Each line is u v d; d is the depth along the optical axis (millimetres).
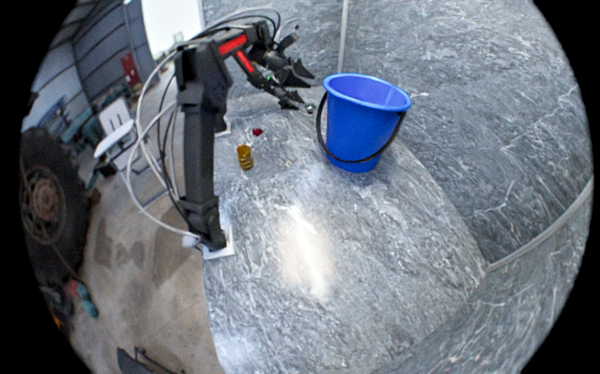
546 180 122
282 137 700
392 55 575
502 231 278
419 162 625
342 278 364
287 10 651
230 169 582
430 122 521
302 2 627
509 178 253
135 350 357
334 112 457
